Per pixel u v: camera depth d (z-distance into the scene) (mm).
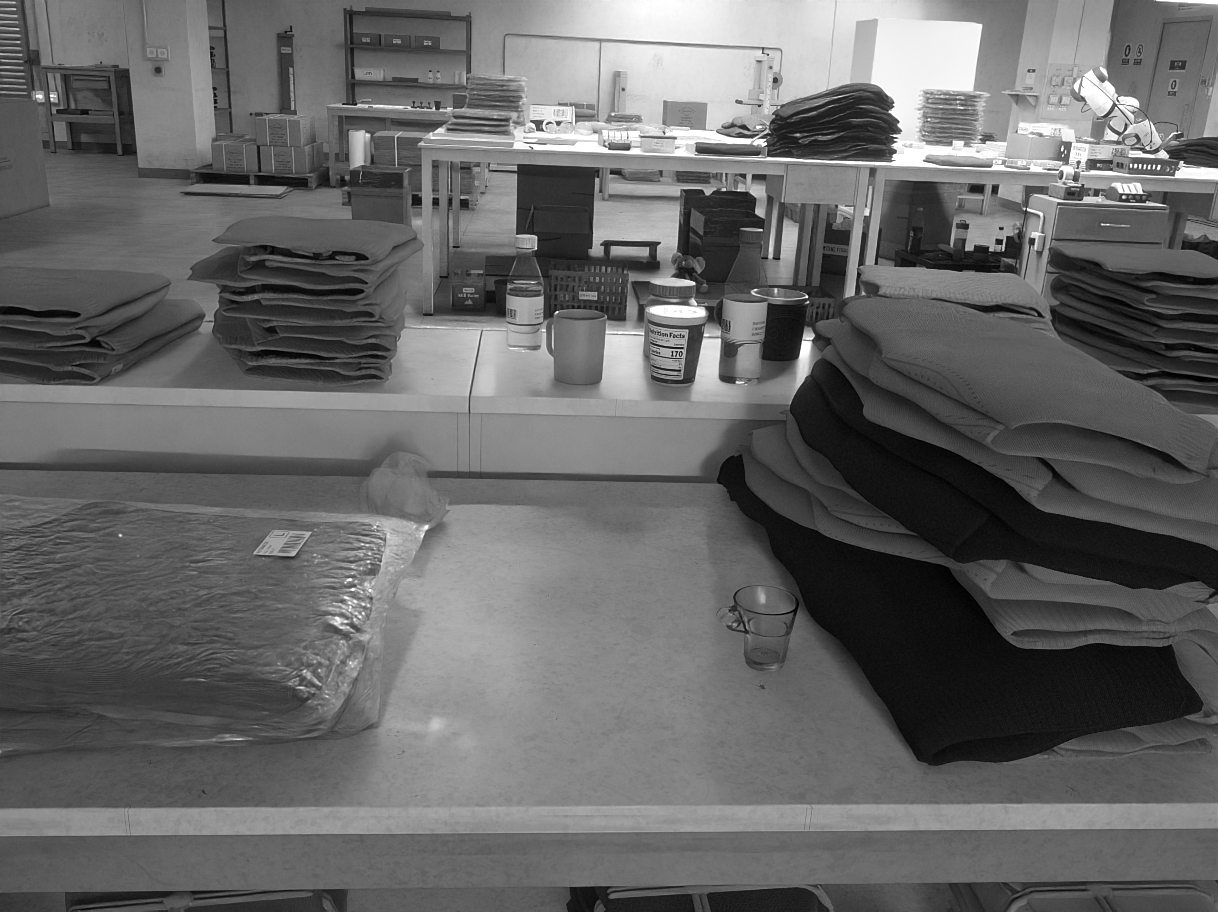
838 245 7875
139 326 1626
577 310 1640
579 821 863
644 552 1312
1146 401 994
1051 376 1036
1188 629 958
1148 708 908
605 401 1550
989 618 985
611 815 863
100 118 13346
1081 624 938
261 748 910
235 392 1508
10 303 1516
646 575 1253
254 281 1507
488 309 6300
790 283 7530
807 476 1281
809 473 1258
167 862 861
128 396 1500
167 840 854
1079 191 5792
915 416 1092
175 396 1504
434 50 13455
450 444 1559
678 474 1598
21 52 13539
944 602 1039
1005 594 955
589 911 1410
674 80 14224
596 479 1592
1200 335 1669
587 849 885
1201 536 893
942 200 8619
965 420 1003
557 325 1590
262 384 1537
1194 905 1363
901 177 5994
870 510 1153
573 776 894
